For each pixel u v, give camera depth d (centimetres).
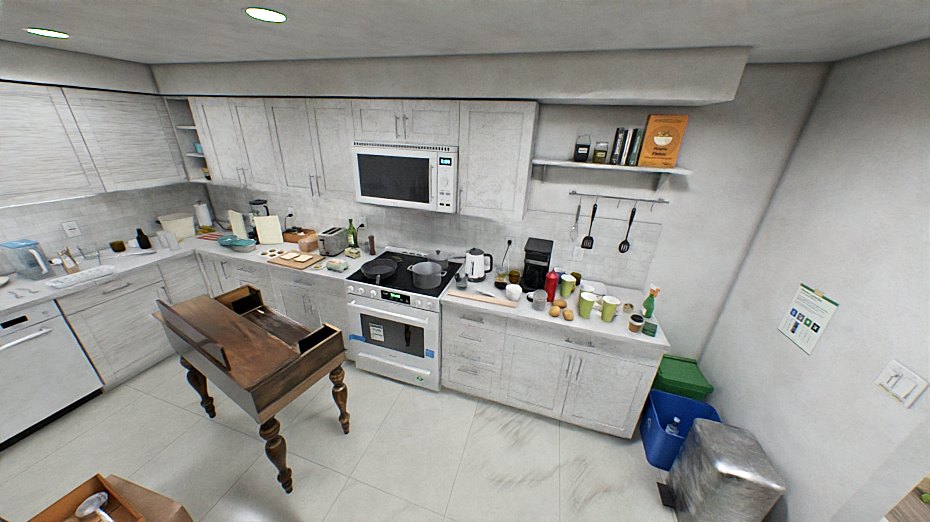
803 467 130.4
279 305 251.5
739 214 180.4
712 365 203.6
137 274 222.6
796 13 92.2
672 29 110.2
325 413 211.9
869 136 123.7
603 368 180.1
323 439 194.4
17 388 177.2
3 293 180.9
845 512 113.7
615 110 180.3
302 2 98.8
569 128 191.2
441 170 186.1
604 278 218.7
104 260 226.6
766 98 158.2
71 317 193.7
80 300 196.5
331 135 208.9
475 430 204.1
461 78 165.1
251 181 246.2
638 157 174.8
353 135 202.9
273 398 139.3
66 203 222.0
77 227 228.6
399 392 230.9
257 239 264.2
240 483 169.2
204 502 160.2
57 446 184.2
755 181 172.3
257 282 249.3
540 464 184.8
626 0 87.9
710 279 198.3
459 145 183.6
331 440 194.0
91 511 121.6
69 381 197.2
